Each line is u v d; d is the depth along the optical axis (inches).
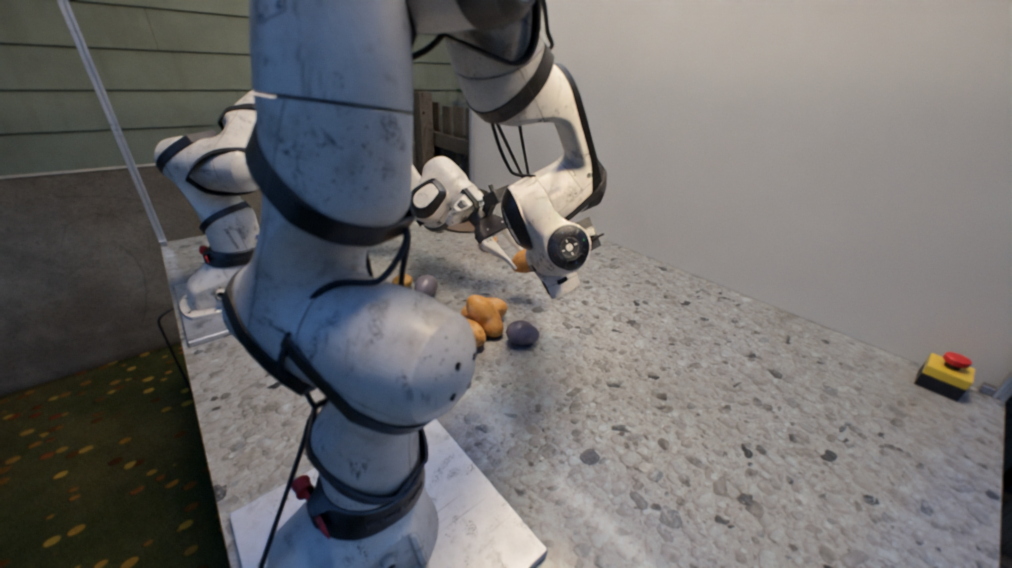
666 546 21.22
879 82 32.79
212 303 37.21
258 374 31.29
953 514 23.50
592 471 24.99
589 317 40.47
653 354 35.61
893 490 24.72
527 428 27.74
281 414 27.91
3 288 65.23
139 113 67.22
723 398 31.13
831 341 38.56
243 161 32.31
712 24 40.66
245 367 31.92
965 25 28.67
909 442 28.08
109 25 61.27
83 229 68.50
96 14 60.06
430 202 39.67
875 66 32.70
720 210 45.35
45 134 61.65
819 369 34.75
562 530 21.73
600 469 25.14
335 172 10.33
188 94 70.31
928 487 25.00
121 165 68.29
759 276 44.20
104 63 62.52
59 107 61.38
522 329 34.58
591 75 52.95
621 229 56.40
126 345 79.22
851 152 35.36
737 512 23.04
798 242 40.43
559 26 54.53
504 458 25.55
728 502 23.56
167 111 69.35
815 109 36.39
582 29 52.01
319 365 12.09
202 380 30.46
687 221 48.69
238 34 71.27
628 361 34.61
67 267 69.13
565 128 21.63
